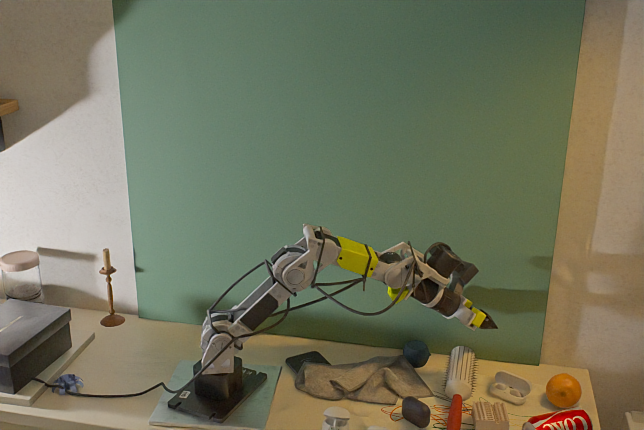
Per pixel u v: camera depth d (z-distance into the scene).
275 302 1.430
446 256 1.455
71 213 1.789
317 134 1.566
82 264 1.832
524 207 1.522
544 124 1.457
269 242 1.677
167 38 1.567
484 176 1.518
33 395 1.486
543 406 1.497
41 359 1.558
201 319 1.787
